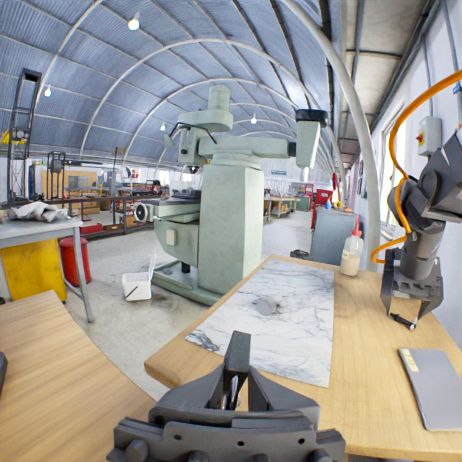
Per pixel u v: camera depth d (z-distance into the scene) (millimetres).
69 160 6018
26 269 928
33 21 1941
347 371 220
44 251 1066
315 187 17377
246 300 398
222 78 6438
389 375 202
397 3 548
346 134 3080
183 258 1901
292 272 568
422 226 215
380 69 1193
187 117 1703
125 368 879
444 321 505
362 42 955
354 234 561
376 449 110
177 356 230
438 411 124
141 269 2217
